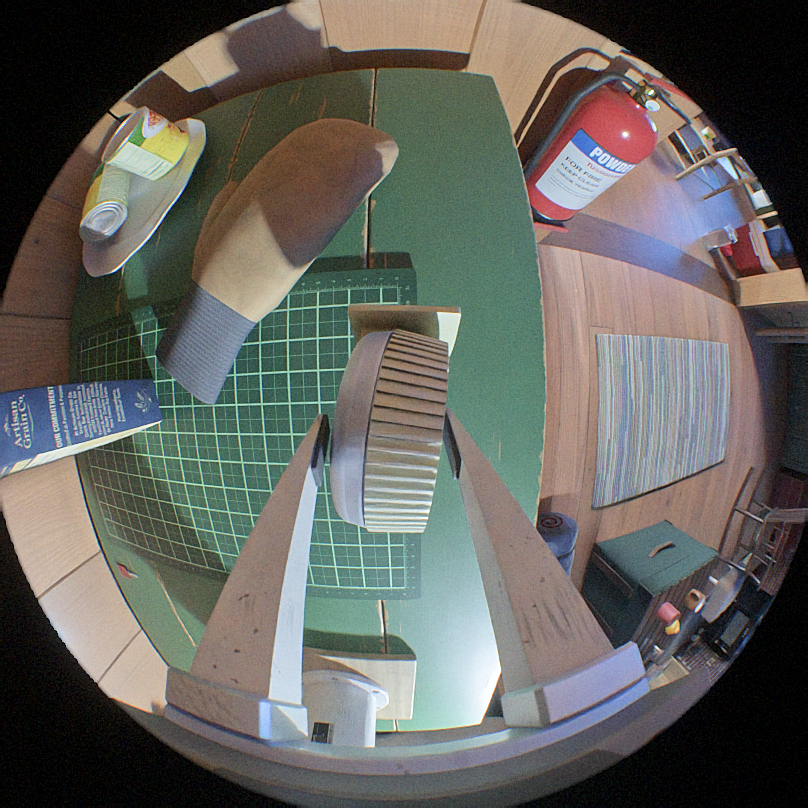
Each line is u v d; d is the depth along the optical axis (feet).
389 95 0.696
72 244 0.611
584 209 3.116
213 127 0.674
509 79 0.854
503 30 0.454
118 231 0.678
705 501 3.662
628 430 3.409
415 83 0.688
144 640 0.887
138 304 0.747
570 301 3.245
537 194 1.545
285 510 0.263
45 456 0.295
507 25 0.406
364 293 0.767
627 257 3.190
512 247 0.772
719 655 2.757
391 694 0.889
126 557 0.843
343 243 0.759
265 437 0.797
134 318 0.743
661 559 2.624
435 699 0.949
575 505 3.504
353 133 0.590
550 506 3.490
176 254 0.738
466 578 0.867
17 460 0.176
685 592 2.119
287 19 0.317
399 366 0.376
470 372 0.804
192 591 0.859
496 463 0.831
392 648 0.896
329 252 0.760
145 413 0.698
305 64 0.721
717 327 3.328
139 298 0.745
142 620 0.888
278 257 0.619
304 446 0.350
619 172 0.972
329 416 0.796
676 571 2.259
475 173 0.744
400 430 0.354
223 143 0.692
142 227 0.670
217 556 0.832
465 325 0.792
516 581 0.196
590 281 3.222
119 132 0.317
